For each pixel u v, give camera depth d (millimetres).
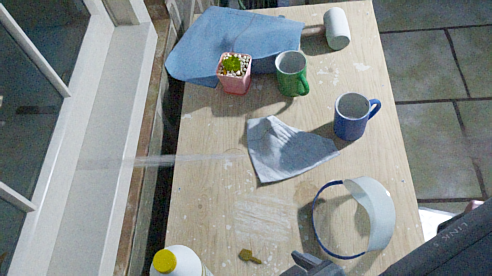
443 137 1753
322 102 1025
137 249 850
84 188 853
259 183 923
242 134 1000
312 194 894
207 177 946
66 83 906
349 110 969
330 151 942
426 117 1819
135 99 972
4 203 856
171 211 910
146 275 894
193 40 1195
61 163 827
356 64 1079
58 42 1113
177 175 959
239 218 883
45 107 984
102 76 1024
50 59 1079
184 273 626
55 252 783
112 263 805
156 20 1206
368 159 924
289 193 901
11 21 705
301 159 941
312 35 1118
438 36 2067
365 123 906
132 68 1027
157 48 1141
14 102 1010
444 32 2080
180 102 1259
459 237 397
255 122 1006
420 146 1745
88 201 835
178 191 935
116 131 925
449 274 387
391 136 950
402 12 2188
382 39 2100
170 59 1142
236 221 880
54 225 792
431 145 1739
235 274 820
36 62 786
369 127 969
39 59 784
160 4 1157
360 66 1074
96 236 792
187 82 1113
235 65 998
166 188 1064
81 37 985
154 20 1207
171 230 886
